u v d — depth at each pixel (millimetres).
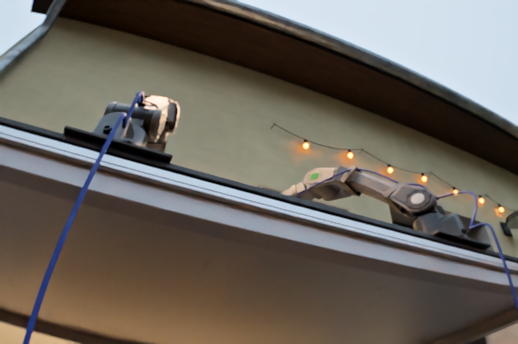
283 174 2191
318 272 622
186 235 545
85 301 802
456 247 618
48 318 959
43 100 1875
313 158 2404
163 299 749
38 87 1924
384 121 3164
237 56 2813
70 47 2277
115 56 2381
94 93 2062
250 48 2753
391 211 2635
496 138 3314
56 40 2277
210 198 474
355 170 923
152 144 908
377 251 525
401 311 769
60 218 528
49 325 1019
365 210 2252
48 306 867
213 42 2719
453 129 3272
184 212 446
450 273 554
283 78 2961
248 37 2677
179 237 550
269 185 2086
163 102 758
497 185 3286
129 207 438
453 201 2737
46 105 1860
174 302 759
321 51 2724
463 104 3028
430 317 807
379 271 542
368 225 538
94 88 2090
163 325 893
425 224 694
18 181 408
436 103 3056
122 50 2459
